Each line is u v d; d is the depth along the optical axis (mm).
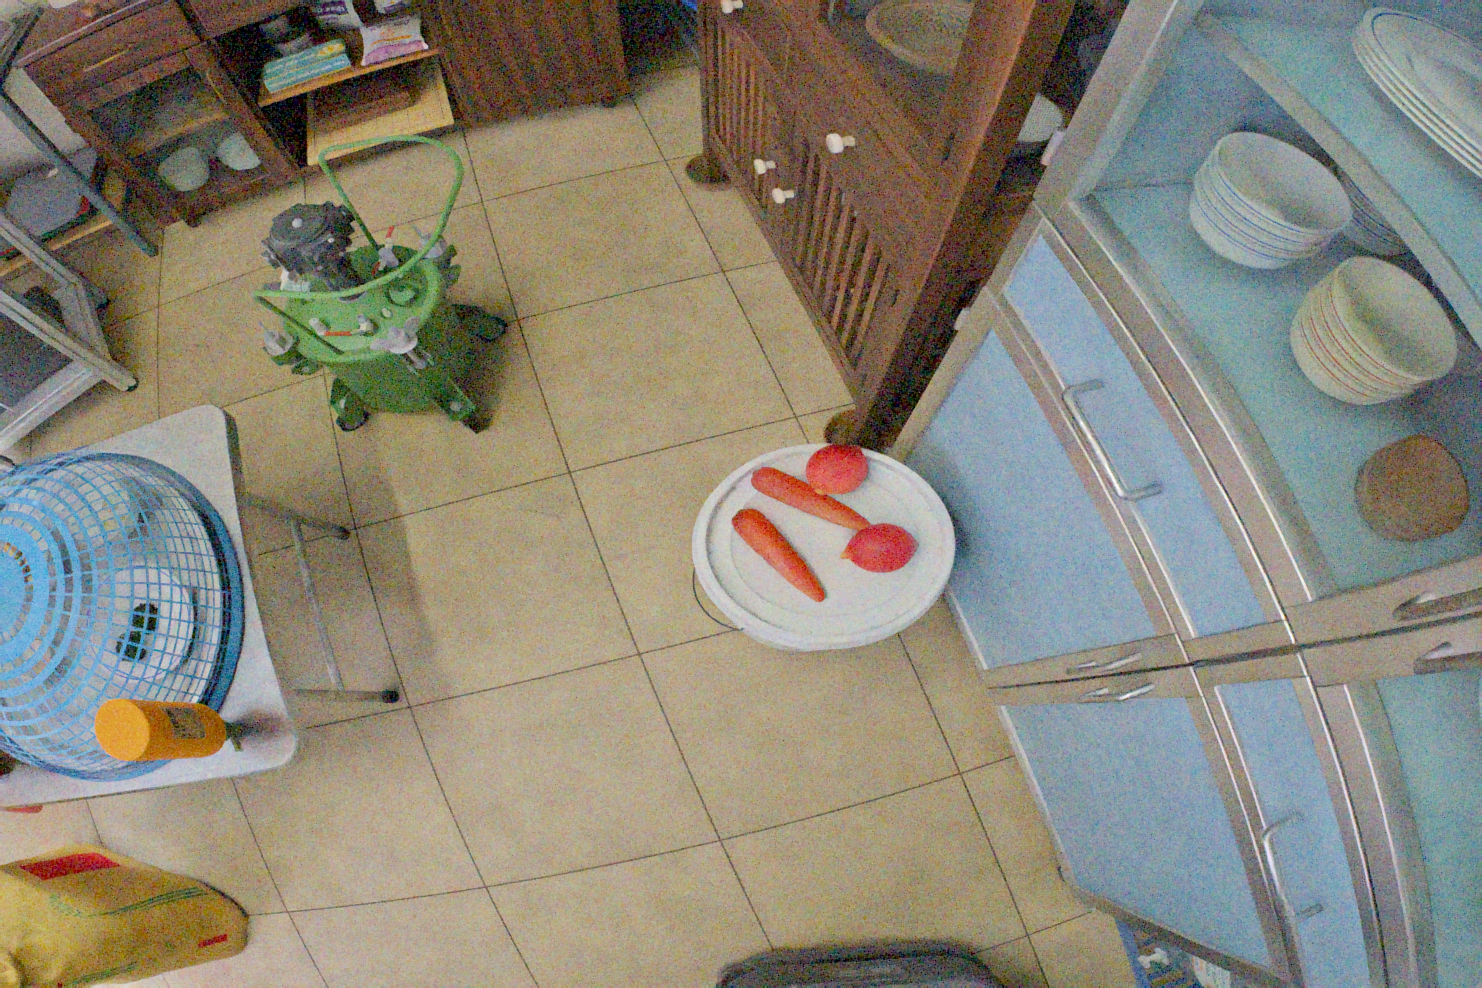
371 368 1263
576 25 1474
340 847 1275
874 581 1040
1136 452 657
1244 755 611
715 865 1287
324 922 1220
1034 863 1285
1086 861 1074
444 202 1732
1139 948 1165
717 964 1222
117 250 1716
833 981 1007
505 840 1294
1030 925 1243
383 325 1204
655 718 1373
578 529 1481
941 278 903
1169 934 819
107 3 939
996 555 1062
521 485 1508
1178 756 736
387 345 1169
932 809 1322
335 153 1656
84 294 1510
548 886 1267
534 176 1756
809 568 1045
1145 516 678
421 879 1262
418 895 1251
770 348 1605
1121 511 704
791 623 1022
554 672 1397
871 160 884
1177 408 570
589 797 1325
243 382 1578
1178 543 640
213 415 1055
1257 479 510
